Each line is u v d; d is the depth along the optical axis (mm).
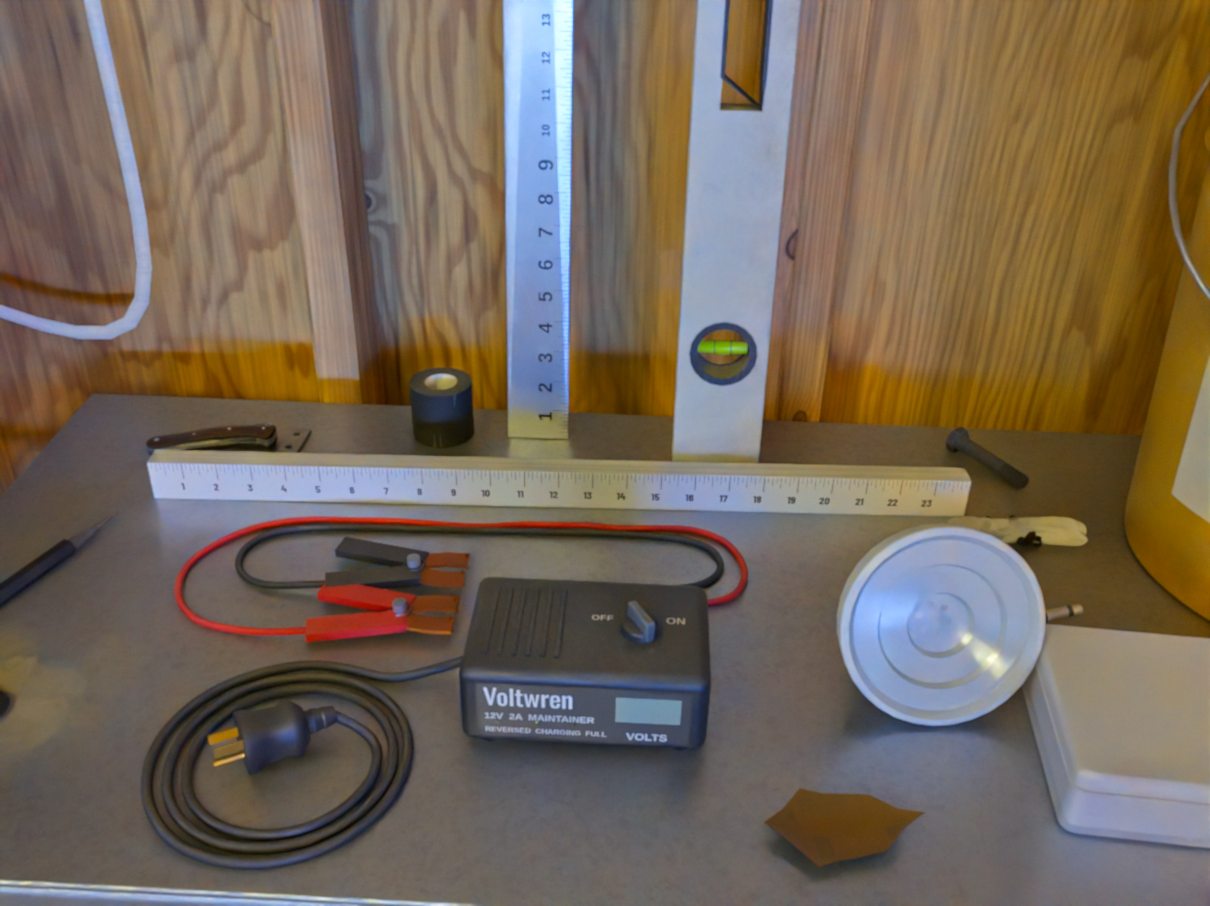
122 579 794
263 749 639
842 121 880
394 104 980
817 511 874
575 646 656
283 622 758
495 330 1086
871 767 660
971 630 681
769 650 743
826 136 886
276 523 847
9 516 855
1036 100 952
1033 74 941
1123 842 618
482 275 1058
